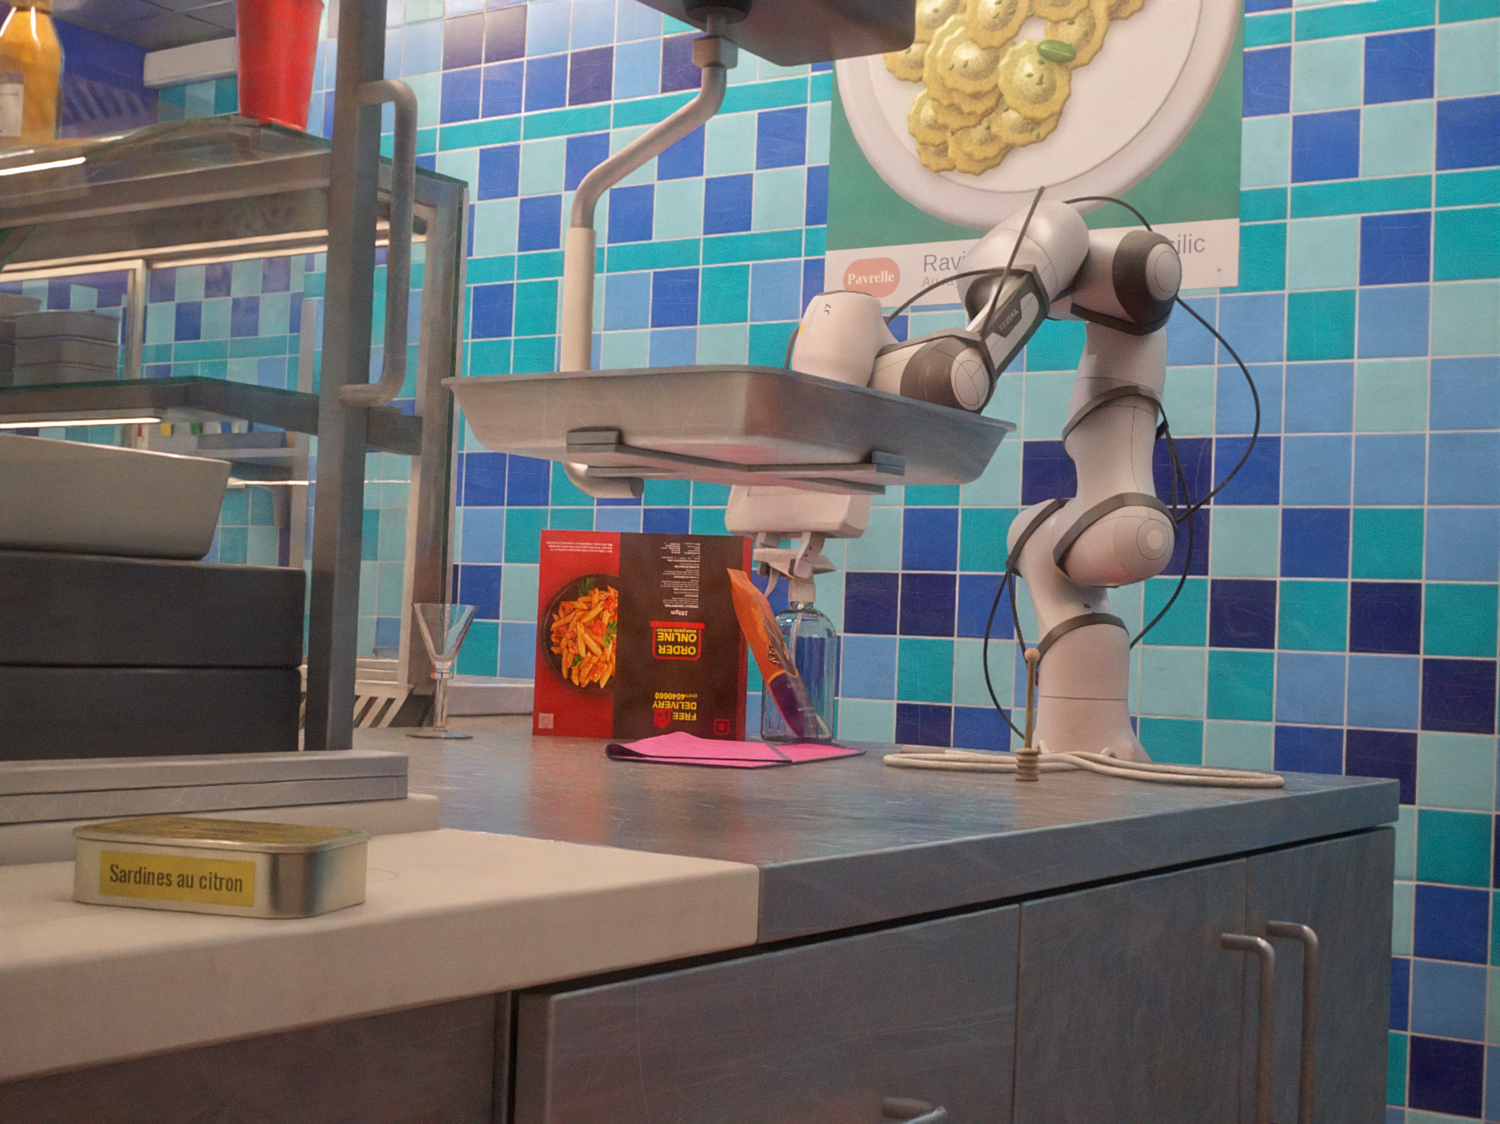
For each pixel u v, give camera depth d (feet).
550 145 12.797
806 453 4.335
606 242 12.513
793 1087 3.443
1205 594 10.289
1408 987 9.633
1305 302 10.075
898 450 4.596
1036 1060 4.223
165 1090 2.447
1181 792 5.393
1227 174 10.326
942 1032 3.878
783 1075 3.416
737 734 6.902
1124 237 8.063
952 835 3.970
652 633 6.929
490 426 4.465
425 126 13.394
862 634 11.380
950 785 5.331
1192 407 10.375
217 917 2.524
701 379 4.122
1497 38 9.616
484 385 4.436
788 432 4.221
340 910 2.630
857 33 5.104
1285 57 10.190
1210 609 10.270
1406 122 9.838
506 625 12.802
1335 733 9.889
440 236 7.320
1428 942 9.593
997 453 10.973
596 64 12.626
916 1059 3.795
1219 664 10.230
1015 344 7.483
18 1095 2.273
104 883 2.575
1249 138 10.275
